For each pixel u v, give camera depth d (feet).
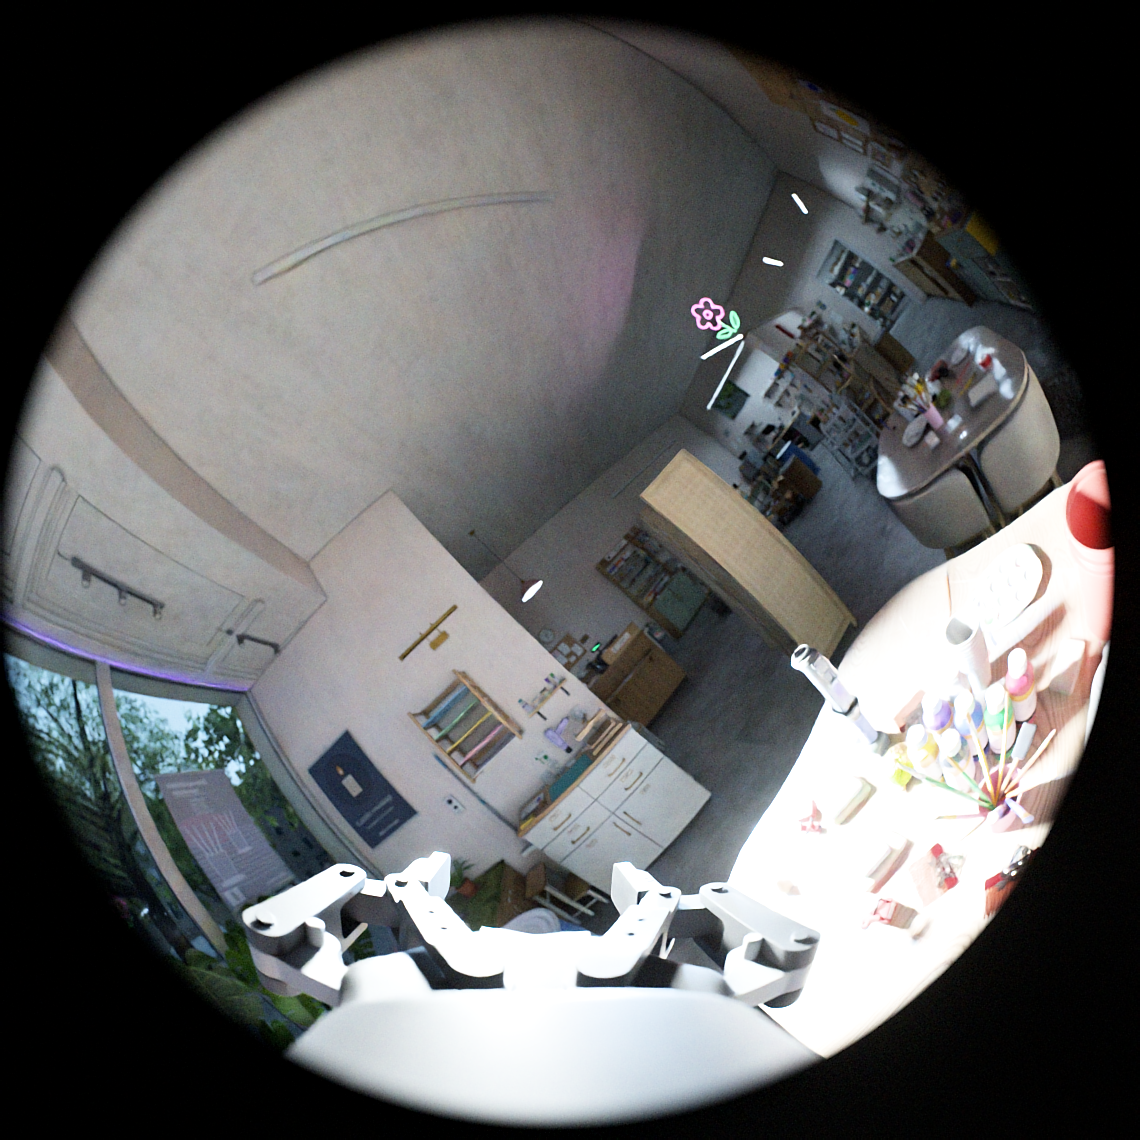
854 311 9.240
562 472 17.876
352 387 5.353
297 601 6.317
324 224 2.077
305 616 6.873
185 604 3.300
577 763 5.804
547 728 6.461
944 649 1.005
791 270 10.421
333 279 3.137
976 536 2.027
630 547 21.358
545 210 4.472
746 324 16.153
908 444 2.445
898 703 1.214
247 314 2.345
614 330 10.803
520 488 15.393
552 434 13.877
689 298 12.371
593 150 3.043
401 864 4.932
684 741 8.258
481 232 4.248
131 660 2.101
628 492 23.090
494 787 6.025
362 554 7.826
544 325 8.173
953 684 0.618
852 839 0.819
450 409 8.276
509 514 16.525
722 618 13.967
